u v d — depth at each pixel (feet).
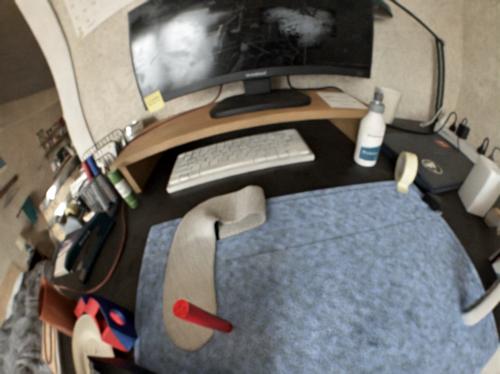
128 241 0.761
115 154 1.073
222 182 0.988
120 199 0.969
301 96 0.971
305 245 0.692
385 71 1.298
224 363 0.445
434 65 1.106
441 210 0.793
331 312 0.535
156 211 0.883
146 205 0.927
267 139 1.155
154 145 0.794
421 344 0.431
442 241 0.661
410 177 0.793
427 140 1.199
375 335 0.476
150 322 0.507
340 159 1.080
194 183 0.989
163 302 0.552
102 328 0.360
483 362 0.289
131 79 0.826
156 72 0.651
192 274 0.619
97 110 0.830
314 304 0.554
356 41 0.713
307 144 1.216
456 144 1.330
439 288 0.537
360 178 0.955
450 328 0.438
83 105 0.632
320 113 0.893
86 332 0.390
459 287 0.523
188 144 1.408
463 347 0.376
